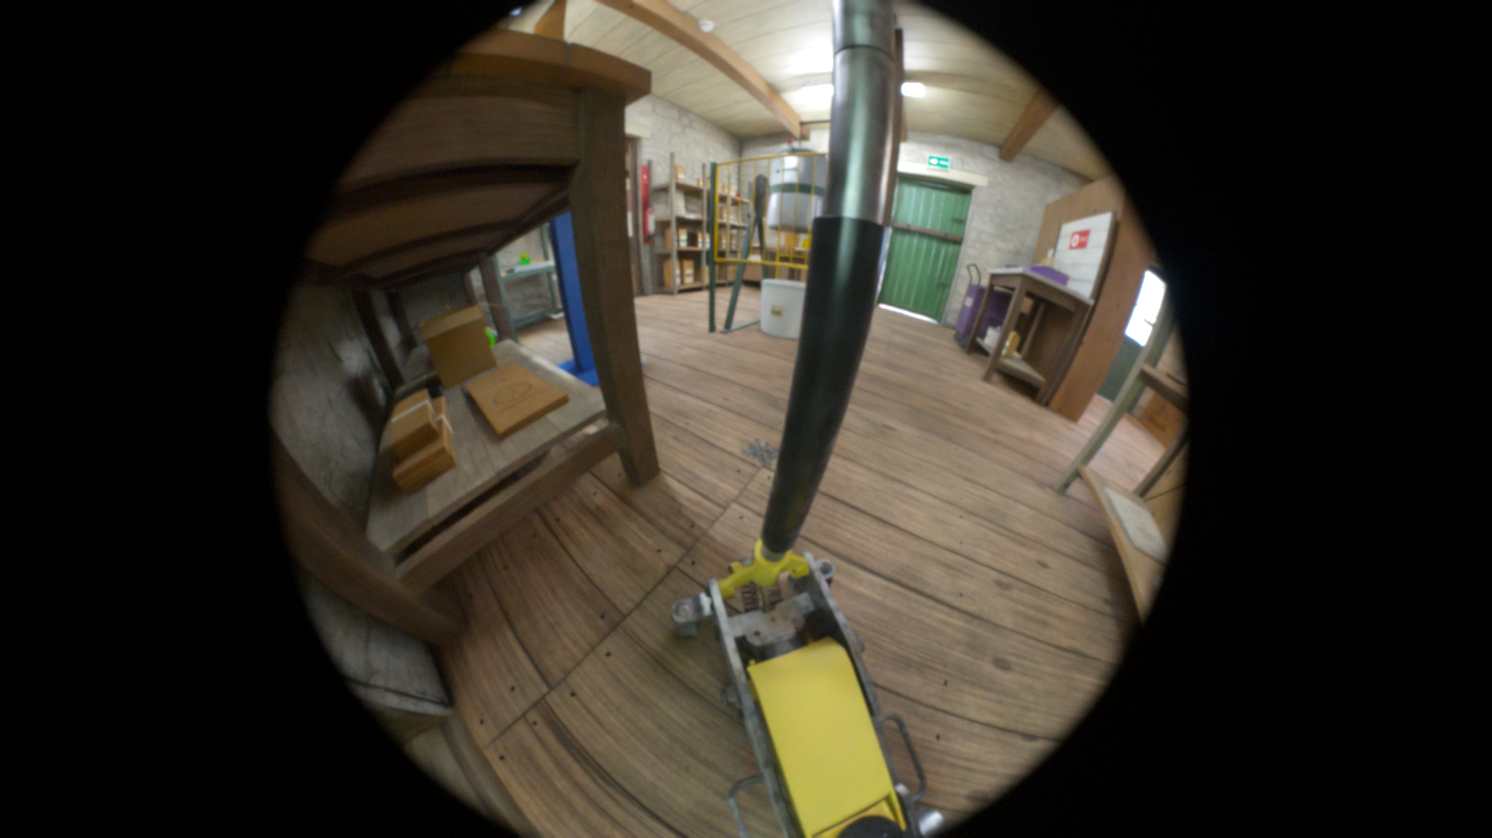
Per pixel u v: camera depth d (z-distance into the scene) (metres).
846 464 0.763
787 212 1.276
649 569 0.492
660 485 0.683
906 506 0.623
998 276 1.410
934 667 0.299
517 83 0.124
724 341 1.637
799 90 1.660
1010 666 0.246
